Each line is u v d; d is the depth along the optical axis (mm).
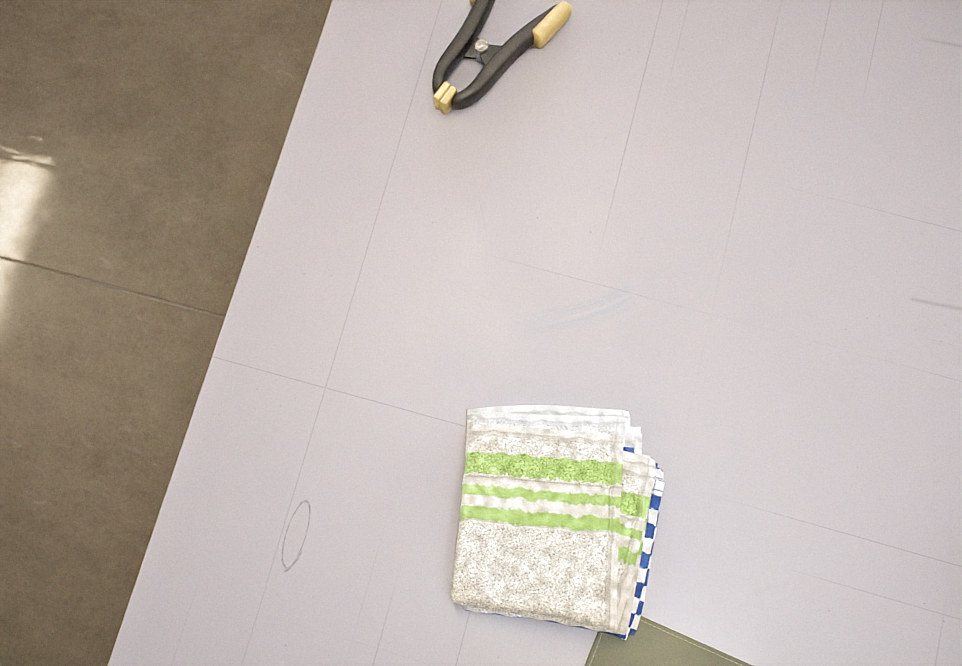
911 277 999
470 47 1053
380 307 1001
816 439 966
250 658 930
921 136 1032
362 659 928
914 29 1058
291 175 1033
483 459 922
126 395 1905
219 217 1980
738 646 925
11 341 1932
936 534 945
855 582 936
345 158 1036
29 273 1961
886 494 953
